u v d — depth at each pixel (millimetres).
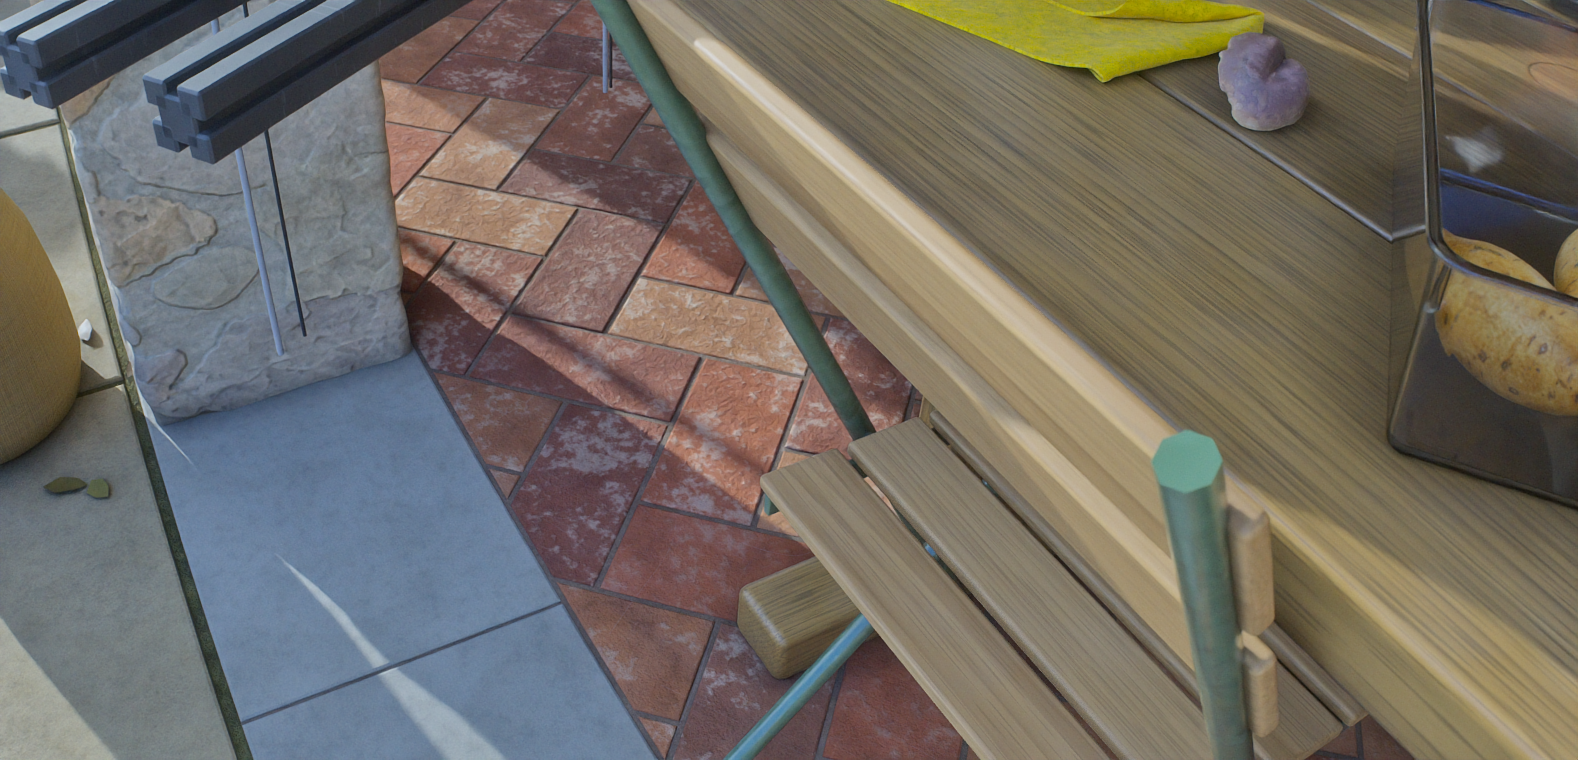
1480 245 523
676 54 598
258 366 1532
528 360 1661
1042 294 558
